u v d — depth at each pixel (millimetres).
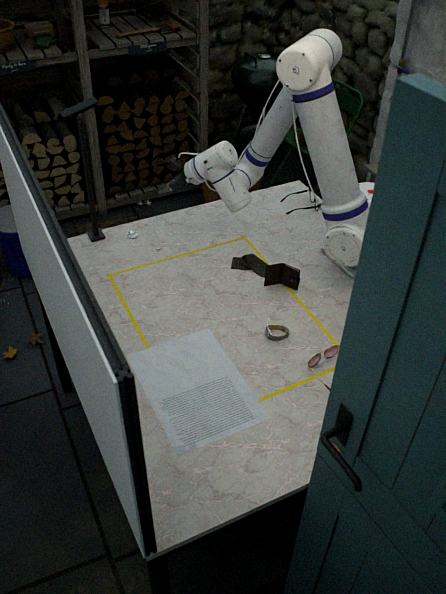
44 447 2570
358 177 4166
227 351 1883
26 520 2303
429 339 879
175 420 1671
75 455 2548
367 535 1238
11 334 3108
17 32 3509
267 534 2038
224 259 2255
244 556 1975
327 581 1529
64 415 2713
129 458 1083
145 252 2282
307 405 1720
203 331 1950
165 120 3819
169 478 1527
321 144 1806
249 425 1661
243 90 4018
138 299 2069
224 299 2077
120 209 4062
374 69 3687
